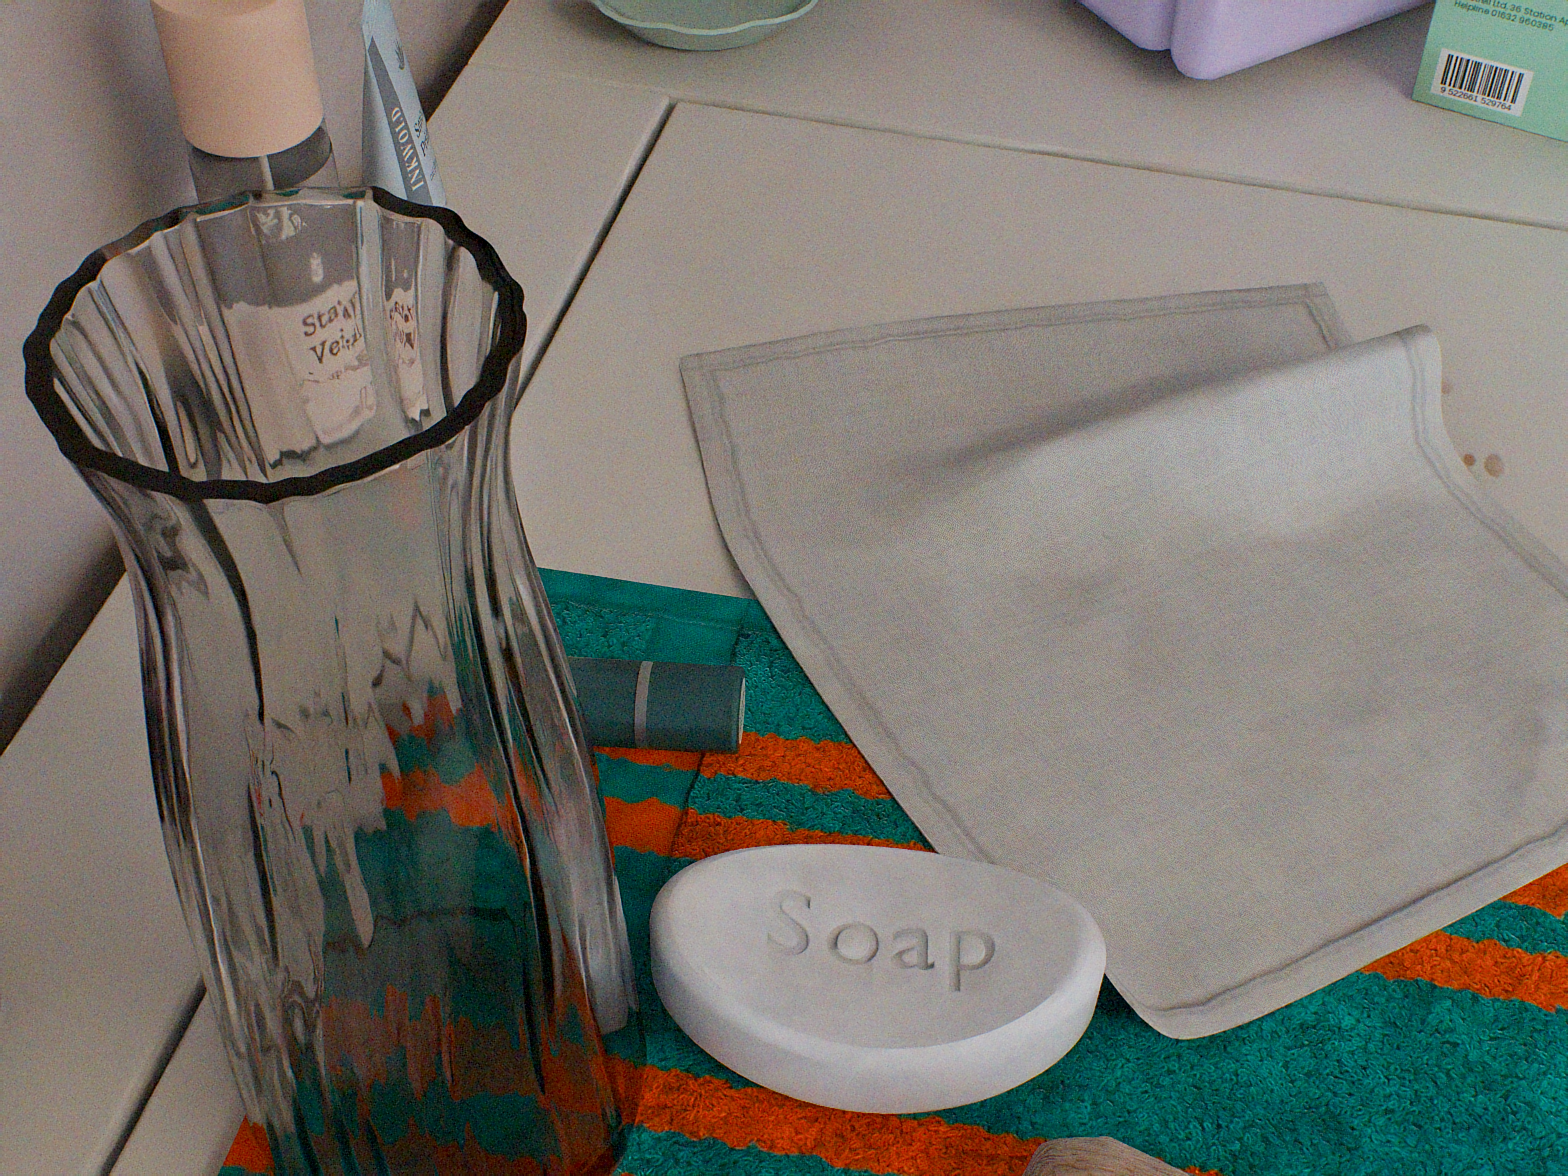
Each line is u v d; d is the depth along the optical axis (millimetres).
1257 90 697
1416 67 707
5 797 487
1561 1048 436
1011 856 469
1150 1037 438
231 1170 416
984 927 424
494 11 782
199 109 492
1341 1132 423
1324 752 490
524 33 721
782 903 427
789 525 549
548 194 655
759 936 421
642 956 451
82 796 487
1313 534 547
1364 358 544
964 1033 408
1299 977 447
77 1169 421
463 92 695
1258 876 465
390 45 552
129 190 546
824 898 430
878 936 425
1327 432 549
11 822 482
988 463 545
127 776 491
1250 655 513
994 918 425
